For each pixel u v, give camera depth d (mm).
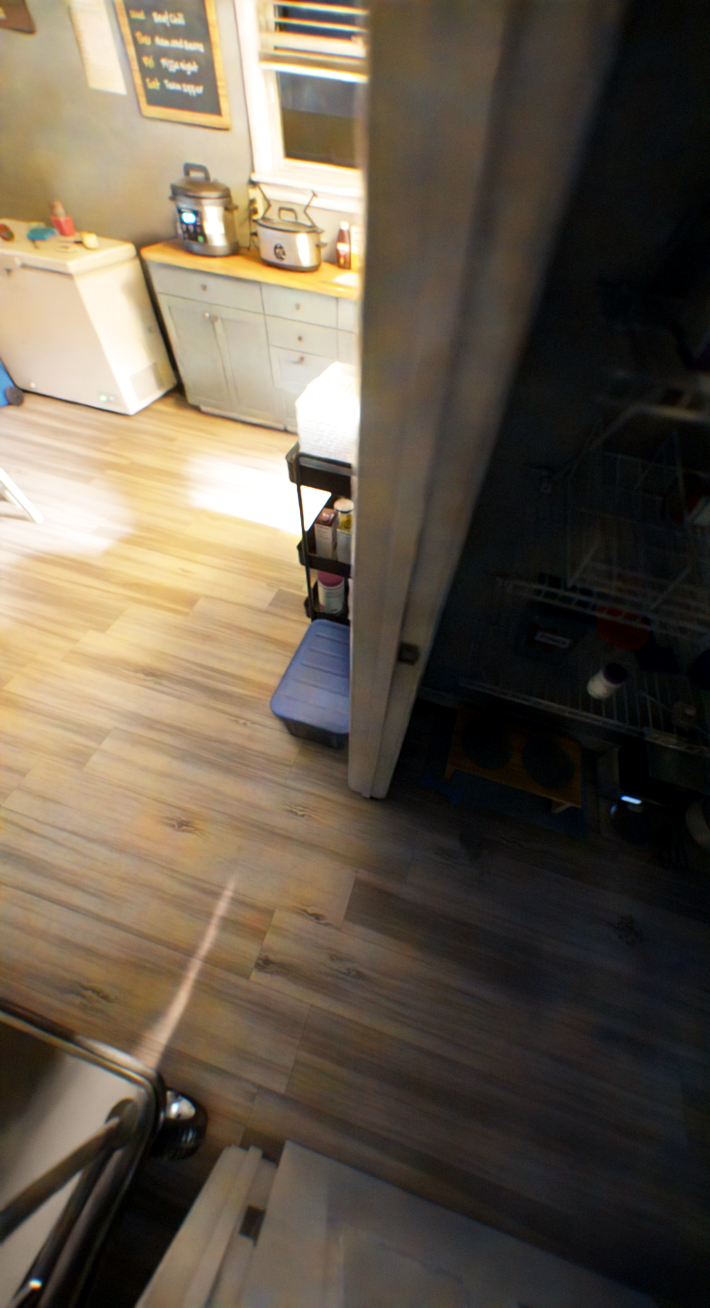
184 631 1836
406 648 717
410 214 284
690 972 1241
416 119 251
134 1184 757
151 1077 837
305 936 1216
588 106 235
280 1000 1127
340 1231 754
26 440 2618
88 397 2840
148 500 2362
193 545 2170
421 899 1297
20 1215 525
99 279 2383
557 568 1032
